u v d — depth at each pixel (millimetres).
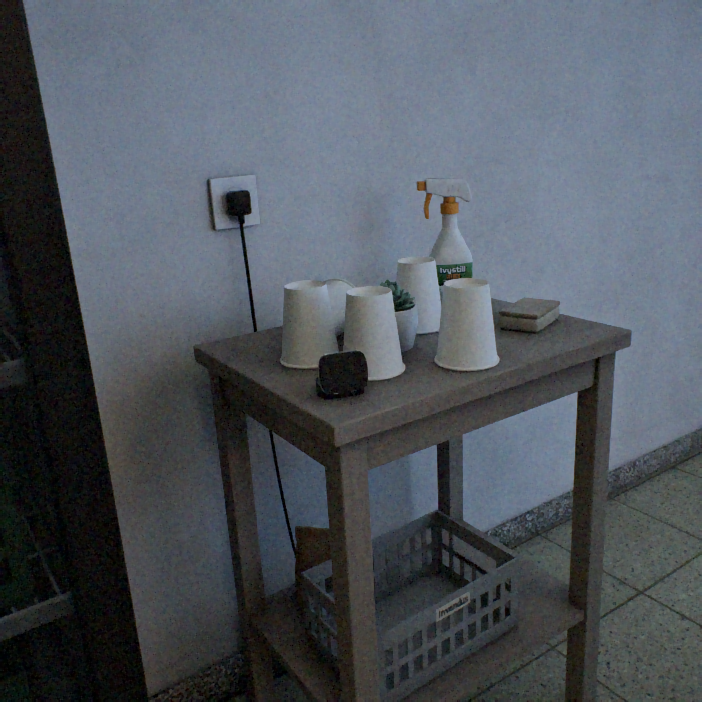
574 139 1628
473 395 913
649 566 1715
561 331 1093
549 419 1814
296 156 1234
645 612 1561
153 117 1082
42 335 612
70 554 673
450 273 1275
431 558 1386
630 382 1985
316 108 1235
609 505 1986
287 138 1217
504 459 1747
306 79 1212
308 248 1290
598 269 1788
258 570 1235
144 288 1133
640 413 2050
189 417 1230
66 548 677
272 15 1153
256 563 1229
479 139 1465
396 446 886
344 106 1266
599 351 1047
